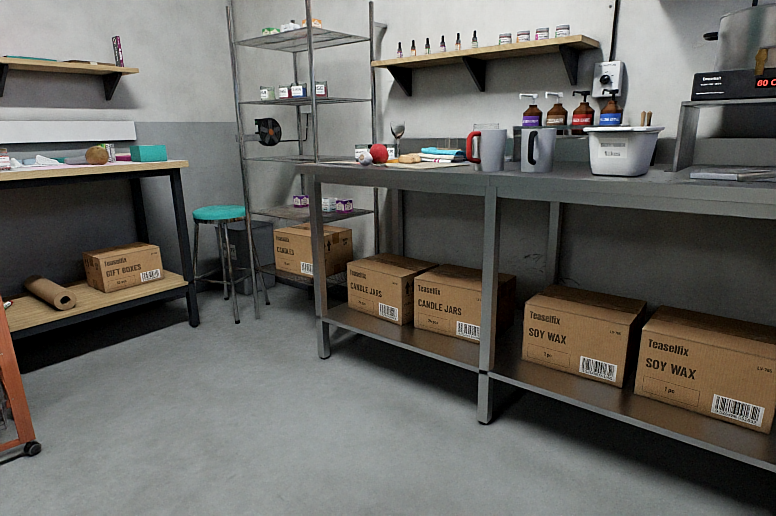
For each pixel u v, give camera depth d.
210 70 3.027
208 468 1.527
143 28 2.685
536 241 2.115
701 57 1.608
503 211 2.183
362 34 2.468
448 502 1.372
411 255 2.578
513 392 1.935
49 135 2.375
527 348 1.709
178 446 1.636
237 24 3.071
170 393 1.969
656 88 1.708
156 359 2.266
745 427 1.325
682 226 1.749
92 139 2.524
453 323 1.909
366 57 2.483
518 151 1.947
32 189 2.399
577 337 1.586
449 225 2.384
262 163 3.216
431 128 2.329
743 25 1.279
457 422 1.744
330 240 2.458
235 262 3.099
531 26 1.932
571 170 1.527
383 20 2.369
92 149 2.123
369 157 1.811
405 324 2.062
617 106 1.682
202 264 3.189
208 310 2.876
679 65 1.651
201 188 3.101
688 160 1.559
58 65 2.203
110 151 2.313
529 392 1.933
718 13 1.555
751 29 1.265
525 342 1.708
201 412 1.832
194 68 2.945
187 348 2.376
